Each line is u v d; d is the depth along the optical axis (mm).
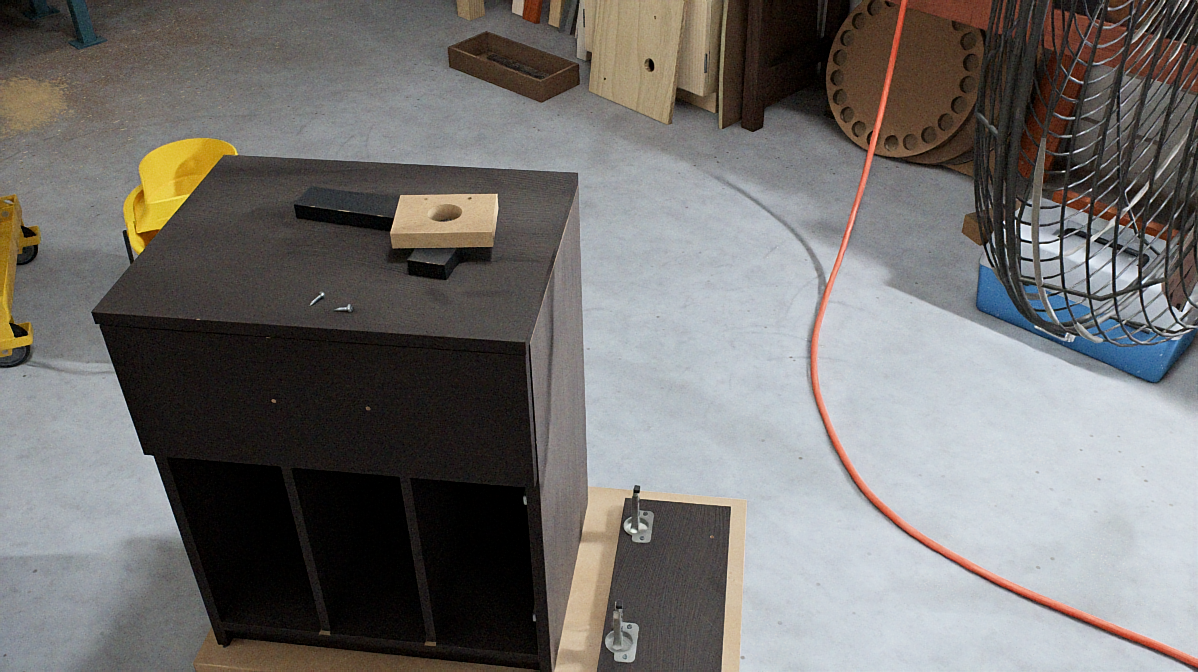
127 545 1750
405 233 1109
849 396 2003
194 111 2977
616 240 2431
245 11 3546
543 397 1143
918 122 2624
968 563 1676
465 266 1125
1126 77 2460
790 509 1786
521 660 1335
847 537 1736
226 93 3063
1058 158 2656
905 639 1581
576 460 1429
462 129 2866
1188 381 2019
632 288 2285
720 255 2376
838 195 2567
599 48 2952
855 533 1742
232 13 3534
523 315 1056
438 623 1348
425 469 1143
